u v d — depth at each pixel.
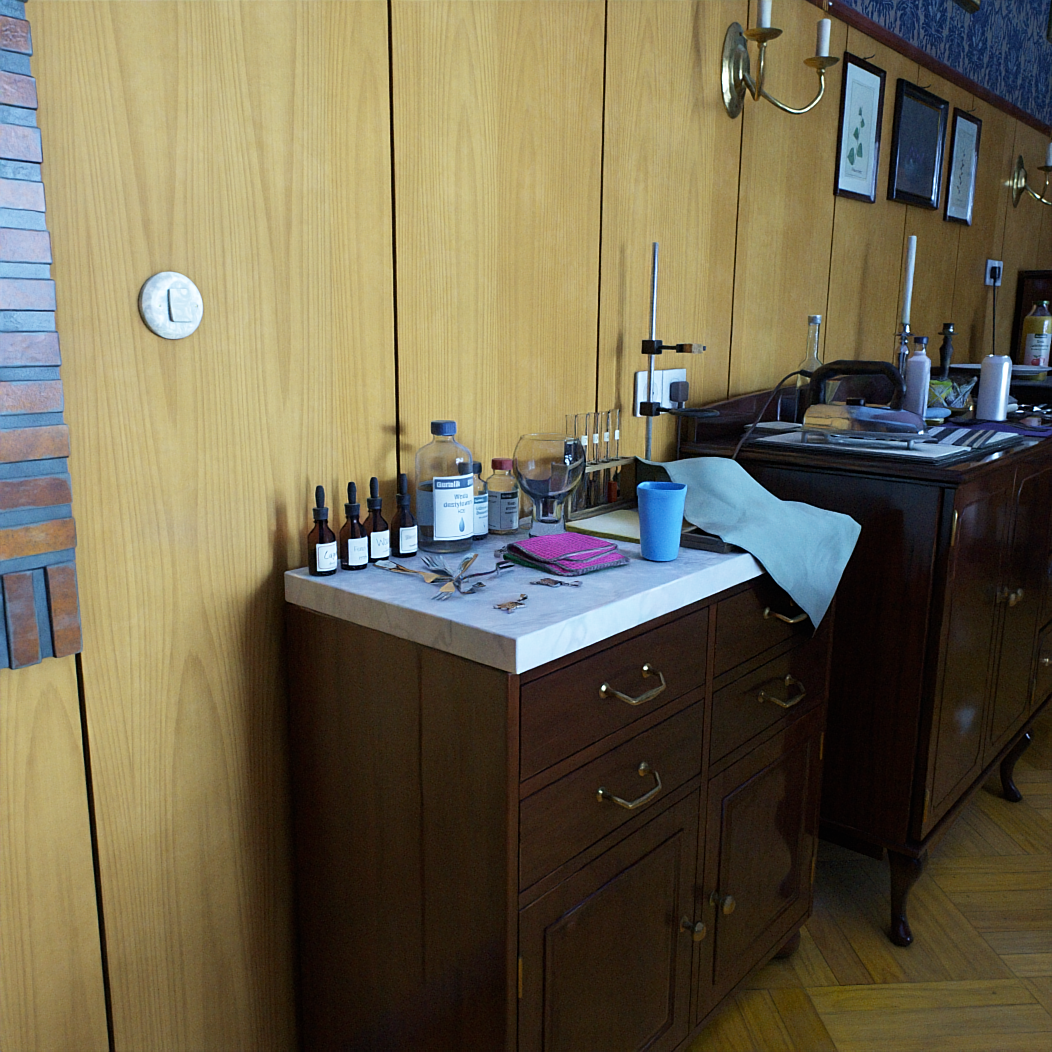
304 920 1.339
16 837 1.056
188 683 1.190
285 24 1.165
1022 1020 1.633
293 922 1.374
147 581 1.130
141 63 1.041
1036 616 2.237
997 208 3.343
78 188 1.010
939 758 1.793
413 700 1.118
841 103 2.313
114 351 1.062
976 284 3.288
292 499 1.270
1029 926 1.885
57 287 1.007
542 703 1.066
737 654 1.412
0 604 0.991
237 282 1.164
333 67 1.225
